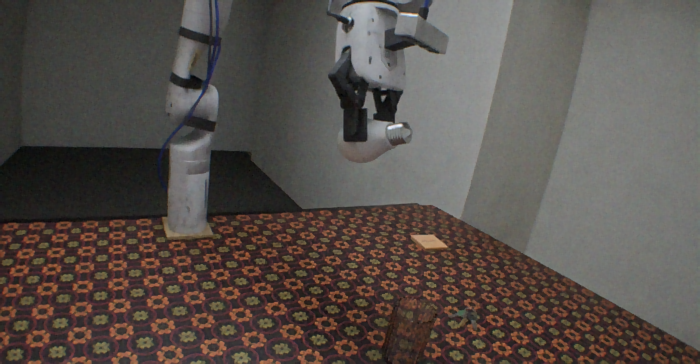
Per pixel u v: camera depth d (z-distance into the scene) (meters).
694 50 1.282
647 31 1.477
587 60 1.789
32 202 2.031
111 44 3.249
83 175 2.709
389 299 0.699
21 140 2.991
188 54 0.626
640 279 1.554
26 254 0.532
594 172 1.793
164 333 0.474
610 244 1.708
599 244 1.762
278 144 3.487
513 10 1.389
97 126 3.455
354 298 0.681
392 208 1.243
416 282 0.783
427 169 1.834
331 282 0.721
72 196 2.289
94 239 0.655
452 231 1.135
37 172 2.520
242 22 3.956
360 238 0.956
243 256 0.746
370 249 0.903
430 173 1.817
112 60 3.315
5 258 0.497
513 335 0.637
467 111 1.612
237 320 0.548
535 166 1.891
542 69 1.639
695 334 1.274
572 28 1.687
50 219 0.678
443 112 1.736
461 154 1.648
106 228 0.710
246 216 0.945
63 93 3.125
